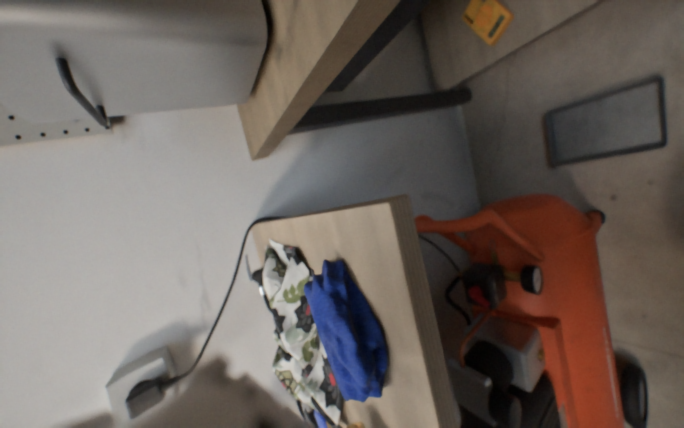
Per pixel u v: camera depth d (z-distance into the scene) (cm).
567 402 53.9
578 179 73.1
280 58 29.0
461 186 97.7
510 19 63.4
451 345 88.6
